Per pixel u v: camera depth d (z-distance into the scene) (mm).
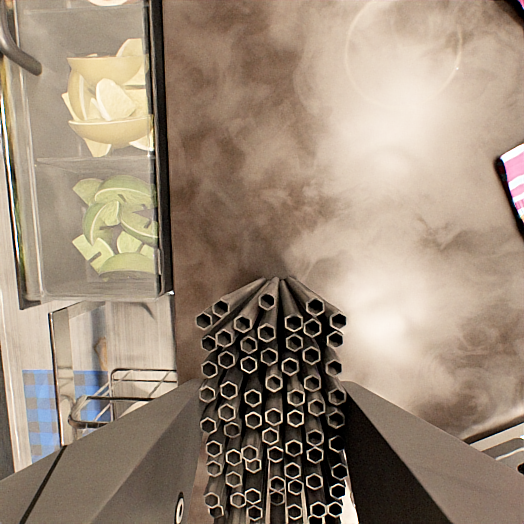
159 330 327
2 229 558
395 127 216
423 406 239
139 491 57
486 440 233
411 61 210
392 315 232
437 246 224
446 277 226
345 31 211
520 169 206
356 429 89
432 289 228
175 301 244
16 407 602
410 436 68
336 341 101
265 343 107
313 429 98
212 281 239
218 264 237
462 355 232
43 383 589
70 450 61
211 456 105
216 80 221
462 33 206
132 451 61
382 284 230
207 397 105
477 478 52
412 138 216
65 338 265
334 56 213
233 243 234
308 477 102
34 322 576
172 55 221
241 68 219
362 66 213
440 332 231
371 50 211
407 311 231
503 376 232
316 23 212
